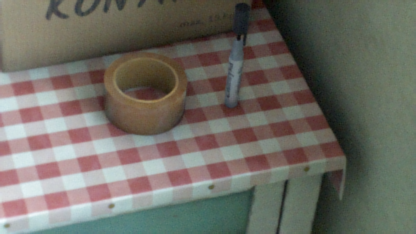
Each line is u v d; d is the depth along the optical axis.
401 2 1.375
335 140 1.532
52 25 1.538
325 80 1.640
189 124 1.533
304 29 1.684
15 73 1.575
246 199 1.579
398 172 1.460
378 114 1.489
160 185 1.455
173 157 1.490
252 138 1.524
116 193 1.441
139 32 1.601
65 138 1.499
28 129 1.505
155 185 1.455
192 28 1.633
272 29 1.678
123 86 1.558
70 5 1.524
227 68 1.614
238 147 1.510
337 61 1.588
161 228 1.566
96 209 1.437
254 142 1.519
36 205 1.418
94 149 1.489
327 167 1.521
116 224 1.531
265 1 1.822
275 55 1.640
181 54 1.627
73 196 1.433
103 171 1.465
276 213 1.608
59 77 1.576
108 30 1.578
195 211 1.563
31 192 1.432
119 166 1.472
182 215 1.560
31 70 1.581
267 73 1.613
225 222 1.599
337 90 1.604
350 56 1.543
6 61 1.559
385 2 1.416
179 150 1.499
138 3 1.565
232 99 1.548
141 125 1.499
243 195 1.571
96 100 1.551
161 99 1.492
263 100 1.575
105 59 1.608
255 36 1.665
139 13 1.578
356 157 1.579
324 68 1.636
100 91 1.563
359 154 1.568
